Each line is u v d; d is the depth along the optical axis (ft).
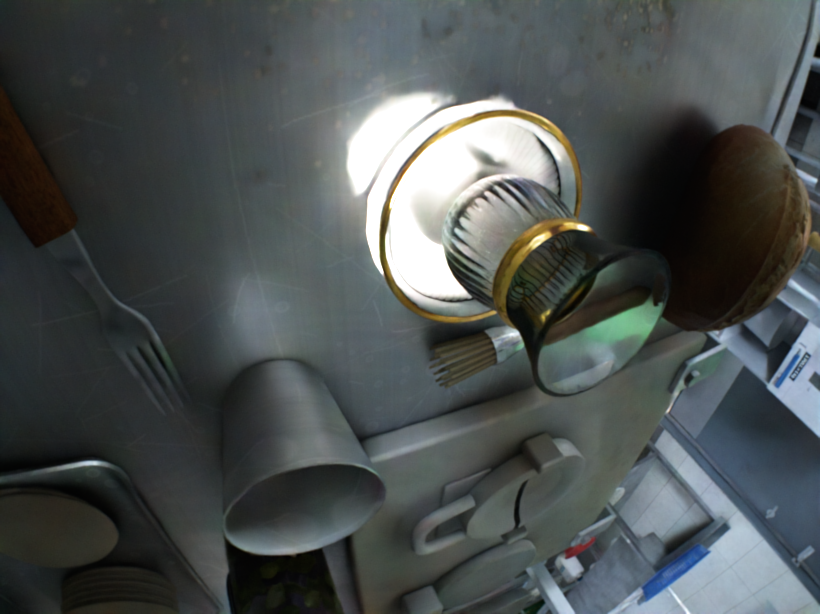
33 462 0.619
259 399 0.625
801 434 6.506
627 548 7.882
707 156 0.759
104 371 0.590
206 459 0.781
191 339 0.624
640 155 0.761
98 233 0.480
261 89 0.468
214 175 0.505
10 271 0.449
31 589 0.782
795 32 0.721
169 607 0.872
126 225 0.491
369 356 0.790
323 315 0.698
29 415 0.569
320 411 0.628
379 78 0.514
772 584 6.870
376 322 0.750
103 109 0.404
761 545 7.148
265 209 0.559
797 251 0.719
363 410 0.870
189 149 0.474
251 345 0.675
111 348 0.575
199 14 0.391
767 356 5.964
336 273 0.662
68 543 0.720
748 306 0.799
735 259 0.726
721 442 8.307
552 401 1.025
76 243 0.454
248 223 0.560
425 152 0.557
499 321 0.874
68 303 0.509
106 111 0.407
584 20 0.559
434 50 0.517
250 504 0.655
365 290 0.702
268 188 0.544
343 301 0.697
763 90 0.790
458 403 0.983
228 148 0.493
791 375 5.057
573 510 1.652
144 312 0.567
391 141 0.572
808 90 4.962
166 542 0.822
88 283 0.494
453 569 1.486
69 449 0.638
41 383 0.552
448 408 0.980
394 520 1.070
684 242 0.802
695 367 1.256
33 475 0.566
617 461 1.513
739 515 7.663
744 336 6.344
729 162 0.715
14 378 0.526
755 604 7.256
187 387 0.670
